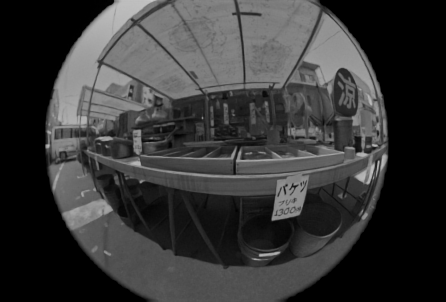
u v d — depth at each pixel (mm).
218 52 1382
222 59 1571
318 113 758
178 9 481
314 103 772
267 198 905
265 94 712
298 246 259
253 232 490
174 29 805
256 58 1488
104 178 832
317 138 3007
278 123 2544
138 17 375
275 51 1187
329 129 6763
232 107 2710
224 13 628
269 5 354
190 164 251
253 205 941
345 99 170
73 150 1883
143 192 939
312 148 330
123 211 655
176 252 402
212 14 638
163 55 1304
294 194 164
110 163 328
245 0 378
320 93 708
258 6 426
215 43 1177
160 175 239
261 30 831
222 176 202
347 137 191
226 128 2483
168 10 458
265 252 252
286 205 169
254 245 437
